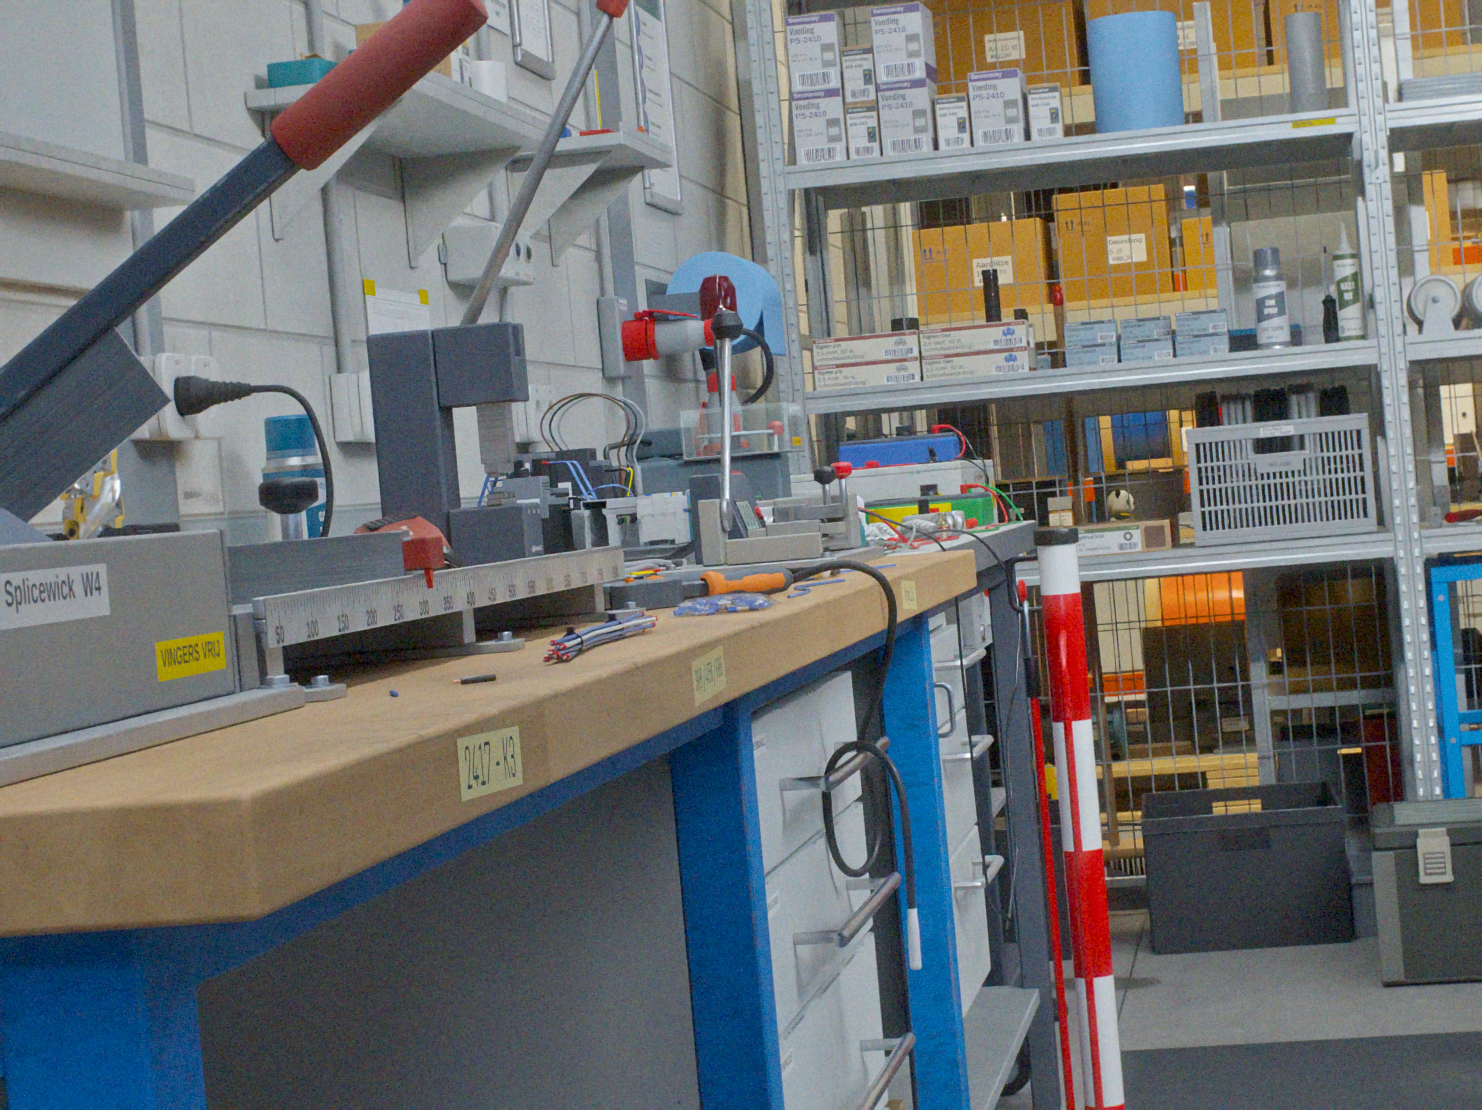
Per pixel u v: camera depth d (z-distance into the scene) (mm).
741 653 1884
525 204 3229
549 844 2273
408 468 3231
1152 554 6308
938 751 3316
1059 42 8775
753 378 6927
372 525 2970
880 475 5025
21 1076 1031
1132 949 6465
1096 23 6374
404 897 2292
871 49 6426
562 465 4077
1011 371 6380
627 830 2263
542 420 4388
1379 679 6977
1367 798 6886
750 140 7053
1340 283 6291
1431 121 6197
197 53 3424
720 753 2154
